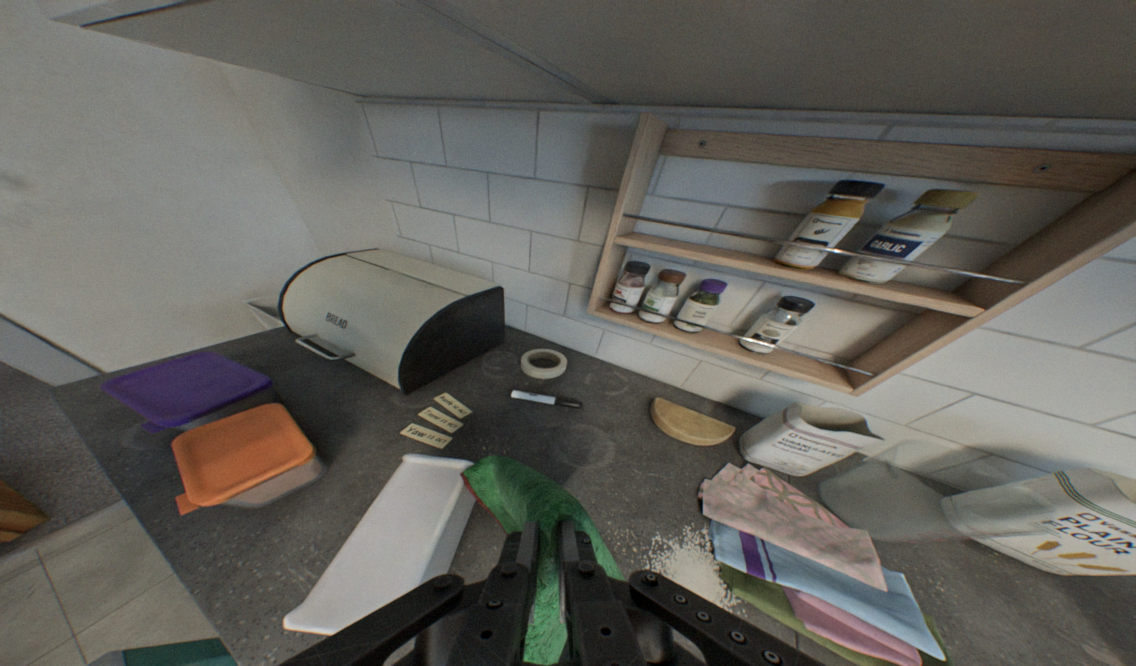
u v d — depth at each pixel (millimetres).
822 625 265
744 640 62
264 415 350
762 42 167
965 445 398
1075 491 301
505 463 247
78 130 568
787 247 319
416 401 477
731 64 201
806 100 255
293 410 435
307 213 882
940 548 357
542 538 120
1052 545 322
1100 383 300
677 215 391
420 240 689
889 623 252
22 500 930
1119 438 319
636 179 341
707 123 319
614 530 335
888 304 342
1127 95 176
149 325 778
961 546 362
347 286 519
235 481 280
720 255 344
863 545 325
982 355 331
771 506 369
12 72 498
